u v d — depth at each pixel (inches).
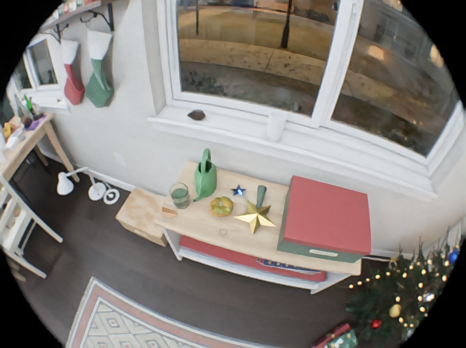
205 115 37.39
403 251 48.70
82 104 41.38
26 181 63.26
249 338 39.93
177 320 41.97
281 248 32.17
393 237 44.93
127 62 30.52
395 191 34.02
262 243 33.90
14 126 42.23
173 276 49.39
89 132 48.96
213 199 38.90
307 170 37.86
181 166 47.76
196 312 43.81
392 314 24.82
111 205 61.10
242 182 41.61
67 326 33.69
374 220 42.27
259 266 42.37
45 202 58.42
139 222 51.60
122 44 27.82
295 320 42.74
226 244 33.57
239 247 33.33
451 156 24.72
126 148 49.04
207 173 35.82
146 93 34.89
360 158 34.14
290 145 34.96
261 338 39.90
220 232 34.88
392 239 45.70
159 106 38.59
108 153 53.46
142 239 55.14
